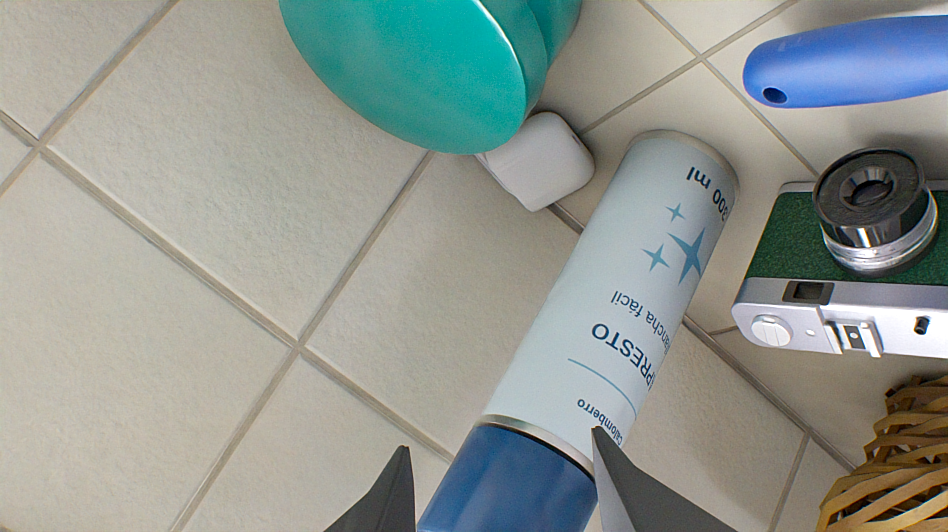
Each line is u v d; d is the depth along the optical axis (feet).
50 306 1.200
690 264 1.222
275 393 1.322
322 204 1.419
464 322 1.489
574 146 1.386
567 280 1.209
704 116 1.240
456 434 1.440
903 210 0.985
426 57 1.124
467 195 1.542
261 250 1.358
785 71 0.950
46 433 1.163
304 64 1.455
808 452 1.785
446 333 1.470
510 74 1.068
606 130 1.375
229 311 1.317
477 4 0.996
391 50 1.148
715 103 1.208
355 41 1.171
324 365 1.366
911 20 0.846
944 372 1.408
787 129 1.175
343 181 1.443
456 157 1.548
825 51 0.907
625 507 0.613
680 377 1.669
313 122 1.441
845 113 1.098
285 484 1.300
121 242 1.264
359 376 1.387
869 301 1.039
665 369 1.657
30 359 1.173
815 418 1.746
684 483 1.624
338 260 1.412
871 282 1.057
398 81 1.197
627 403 1.129
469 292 1.505
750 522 1.678
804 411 1.747
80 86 1.280
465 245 1.520
